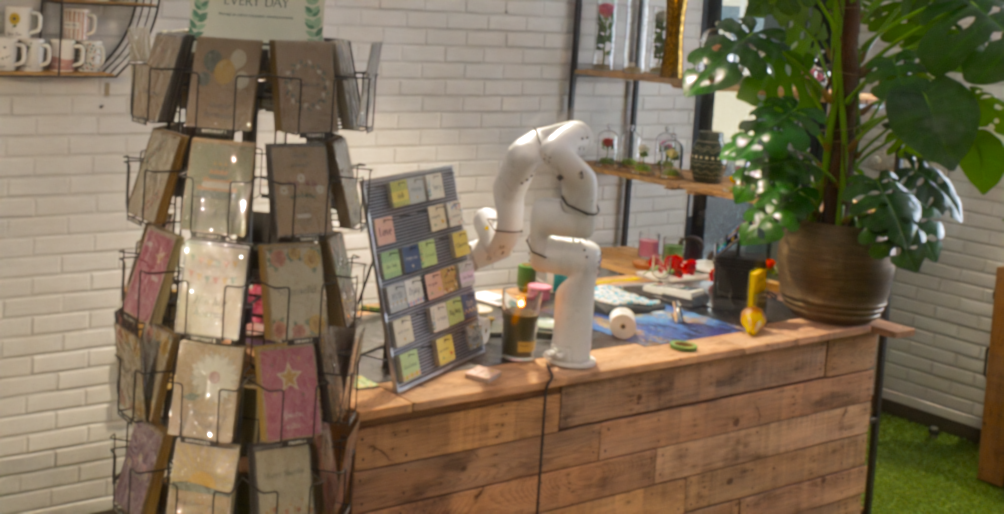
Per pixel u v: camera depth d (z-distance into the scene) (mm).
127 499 2460
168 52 2399
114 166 4007
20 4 3791
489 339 3323
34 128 3850
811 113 3586
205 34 2538
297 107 2316
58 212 3916
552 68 5004
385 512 2792
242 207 2309
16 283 3861
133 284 2473
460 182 4795
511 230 3195
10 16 3680
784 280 3761
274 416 2348
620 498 3211
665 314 3695
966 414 5459
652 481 3271
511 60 4883
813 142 5974
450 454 2885
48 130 3875
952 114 3422
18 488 3926
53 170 3895
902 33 3906
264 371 2358
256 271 2741
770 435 3530
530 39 4924
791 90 3778
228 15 2523
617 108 5225
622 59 5214
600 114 5173
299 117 2293
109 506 4086
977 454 5288
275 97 2320
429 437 2844
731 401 3421
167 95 2361
